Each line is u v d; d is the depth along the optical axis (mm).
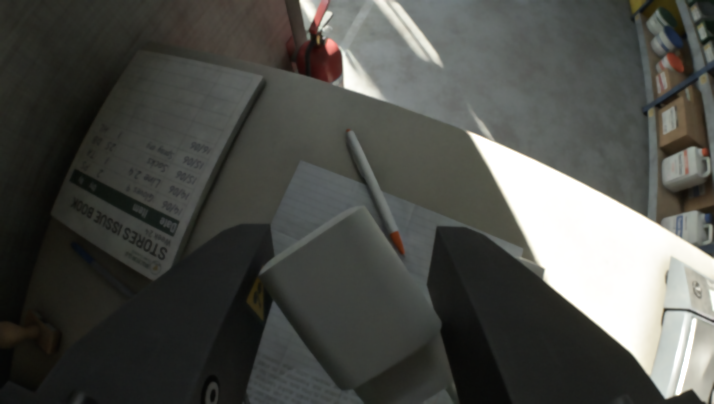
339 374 78
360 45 1412
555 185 305
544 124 1343
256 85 310
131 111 304
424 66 1392
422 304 81
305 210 293
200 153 293
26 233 274
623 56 1489
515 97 1370
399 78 1372
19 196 253
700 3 943
